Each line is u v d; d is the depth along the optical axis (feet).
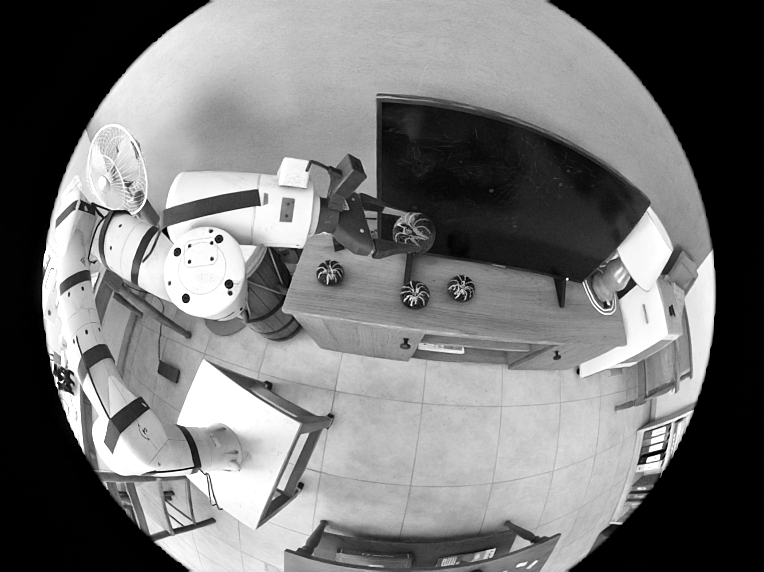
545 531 1.664
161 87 0.904
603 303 2.073
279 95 1.508
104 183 0.850
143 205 1.535
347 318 2.054
